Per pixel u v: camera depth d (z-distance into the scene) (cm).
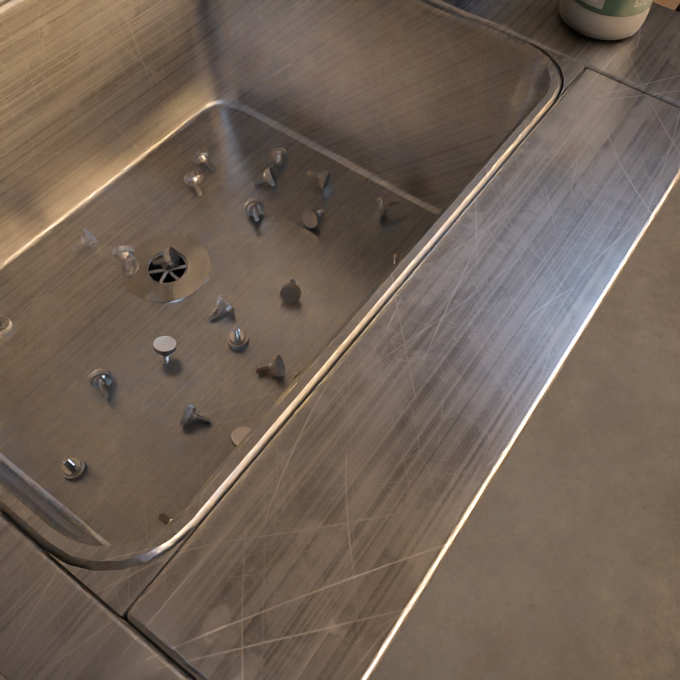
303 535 29.7
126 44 60.8
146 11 60.7
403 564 29.2
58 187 63.2
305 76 65.7
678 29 51.4
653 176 42.7
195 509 30.1
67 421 54.5
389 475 31.4
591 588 115.4
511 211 40.6
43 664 26.6
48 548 29.2
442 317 36.3
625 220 40.6
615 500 123.9
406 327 35.8
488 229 39.8
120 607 27.9
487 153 58.7
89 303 60.6
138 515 50.6
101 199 67.3
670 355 141.4
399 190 69.4
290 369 57.9
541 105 46.0
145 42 62.6
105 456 53.0
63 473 51.5
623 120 45.5
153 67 65.2
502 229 39.8
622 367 139.3
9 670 26.4
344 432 32.4
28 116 56.1
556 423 131.8
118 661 26.8
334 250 65.1
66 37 55.1
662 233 159.6
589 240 39.6
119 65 61.4
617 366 139.4
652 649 110.6
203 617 27.8
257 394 56.5
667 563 118.2
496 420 33.1
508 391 34.0
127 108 65.2
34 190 60.9
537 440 129.7
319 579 28.8
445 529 30.1
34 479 51.8
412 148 64.0
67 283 61.7
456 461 31.9
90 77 59.4
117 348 58.3
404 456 31.9
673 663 109.6
